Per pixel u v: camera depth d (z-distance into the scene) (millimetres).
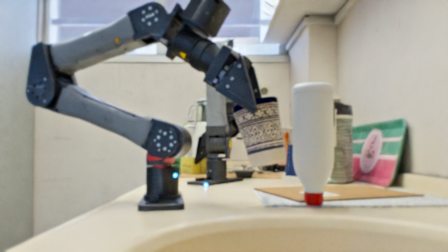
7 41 1604
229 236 515
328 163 602
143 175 1856
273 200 675
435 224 480
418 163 888
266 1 1454
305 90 605
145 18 657
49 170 1853
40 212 1844
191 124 1712
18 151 1691
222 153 1057
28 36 1781
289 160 1270
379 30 1106
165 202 609
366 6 1204
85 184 1852
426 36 853
